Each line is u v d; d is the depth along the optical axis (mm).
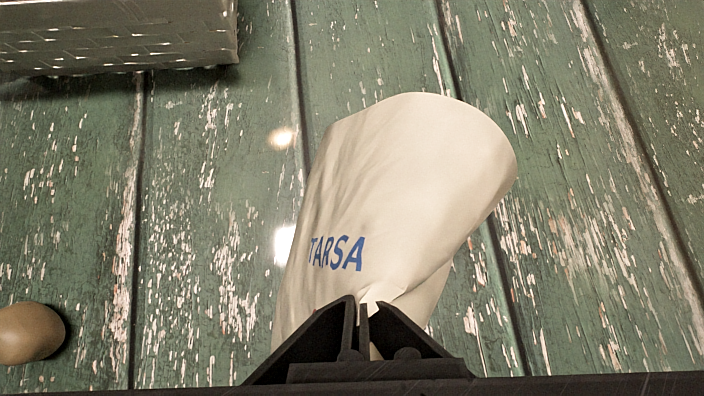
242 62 343
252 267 287
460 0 363
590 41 348
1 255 291
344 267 115
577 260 287
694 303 277
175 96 333
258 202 303
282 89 334
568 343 269
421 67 340
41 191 307
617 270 285
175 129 323
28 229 297
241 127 323
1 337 229
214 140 320
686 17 355
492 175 142
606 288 281
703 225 295
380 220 117
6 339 230
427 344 78
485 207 143
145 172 311
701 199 301
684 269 285
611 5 360
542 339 270
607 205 300
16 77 340
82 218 299
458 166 132
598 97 330
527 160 312
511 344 269
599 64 340
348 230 126
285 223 297
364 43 349
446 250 121
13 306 246
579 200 302
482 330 272
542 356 267
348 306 93
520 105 328
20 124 325
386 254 106
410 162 131
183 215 300
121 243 293
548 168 310
